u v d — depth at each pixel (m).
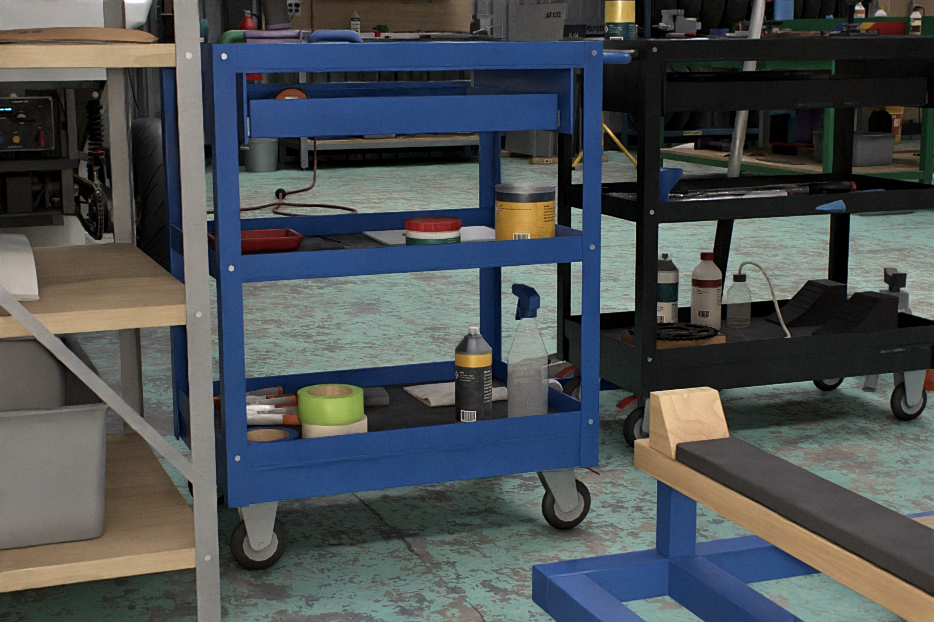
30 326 2.178
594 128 2.661
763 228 7.241
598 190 2.683
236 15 10.781
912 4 12.837
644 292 3.250
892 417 3.657
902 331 3.510
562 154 3.586
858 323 3.551
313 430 2.632
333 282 5.719
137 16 4.958
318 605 2.467
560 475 2.793
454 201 8.514
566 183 3.629
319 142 10.522
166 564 2.315
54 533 2.340
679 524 2.013
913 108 13.063
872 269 5.957
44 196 5.596
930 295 5.358
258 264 2.490
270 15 2.534
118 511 2.508
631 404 3.799
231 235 2.463
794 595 2.500
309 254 2.518
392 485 2.647
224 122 2.428
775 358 3.399
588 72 2.639
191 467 2.297
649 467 1.997
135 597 2.509
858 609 2.439
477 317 4.989
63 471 2.323
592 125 2.658
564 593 1.900
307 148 10.493
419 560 2.675
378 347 4.515
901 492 3.059
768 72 3.760
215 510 2.325
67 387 2.813
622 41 3.263
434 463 2.669
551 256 2.676
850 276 5.789
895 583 1.513
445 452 2.673
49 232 5.999
